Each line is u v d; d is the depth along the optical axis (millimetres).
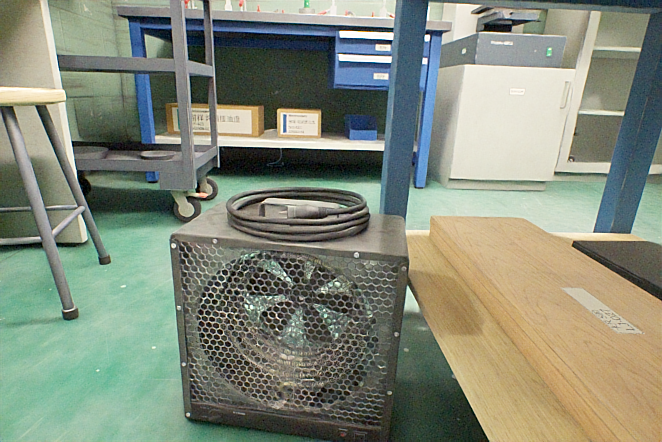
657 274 573
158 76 2478
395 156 778
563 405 368
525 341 432
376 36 1807
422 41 713
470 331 480
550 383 387
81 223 1190
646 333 410
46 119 898
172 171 1338
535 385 395
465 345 453
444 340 461
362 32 1799
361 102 2598
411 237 786
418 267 652
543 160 2060
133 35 1780
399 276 469
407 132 765
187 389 572
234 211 511
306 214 514
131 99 2513
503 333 479
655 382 338
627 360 366
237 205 568
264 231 514
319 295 635
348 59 1832
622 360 365
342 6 2409
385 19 1785
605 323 424
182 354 553
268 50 2466
